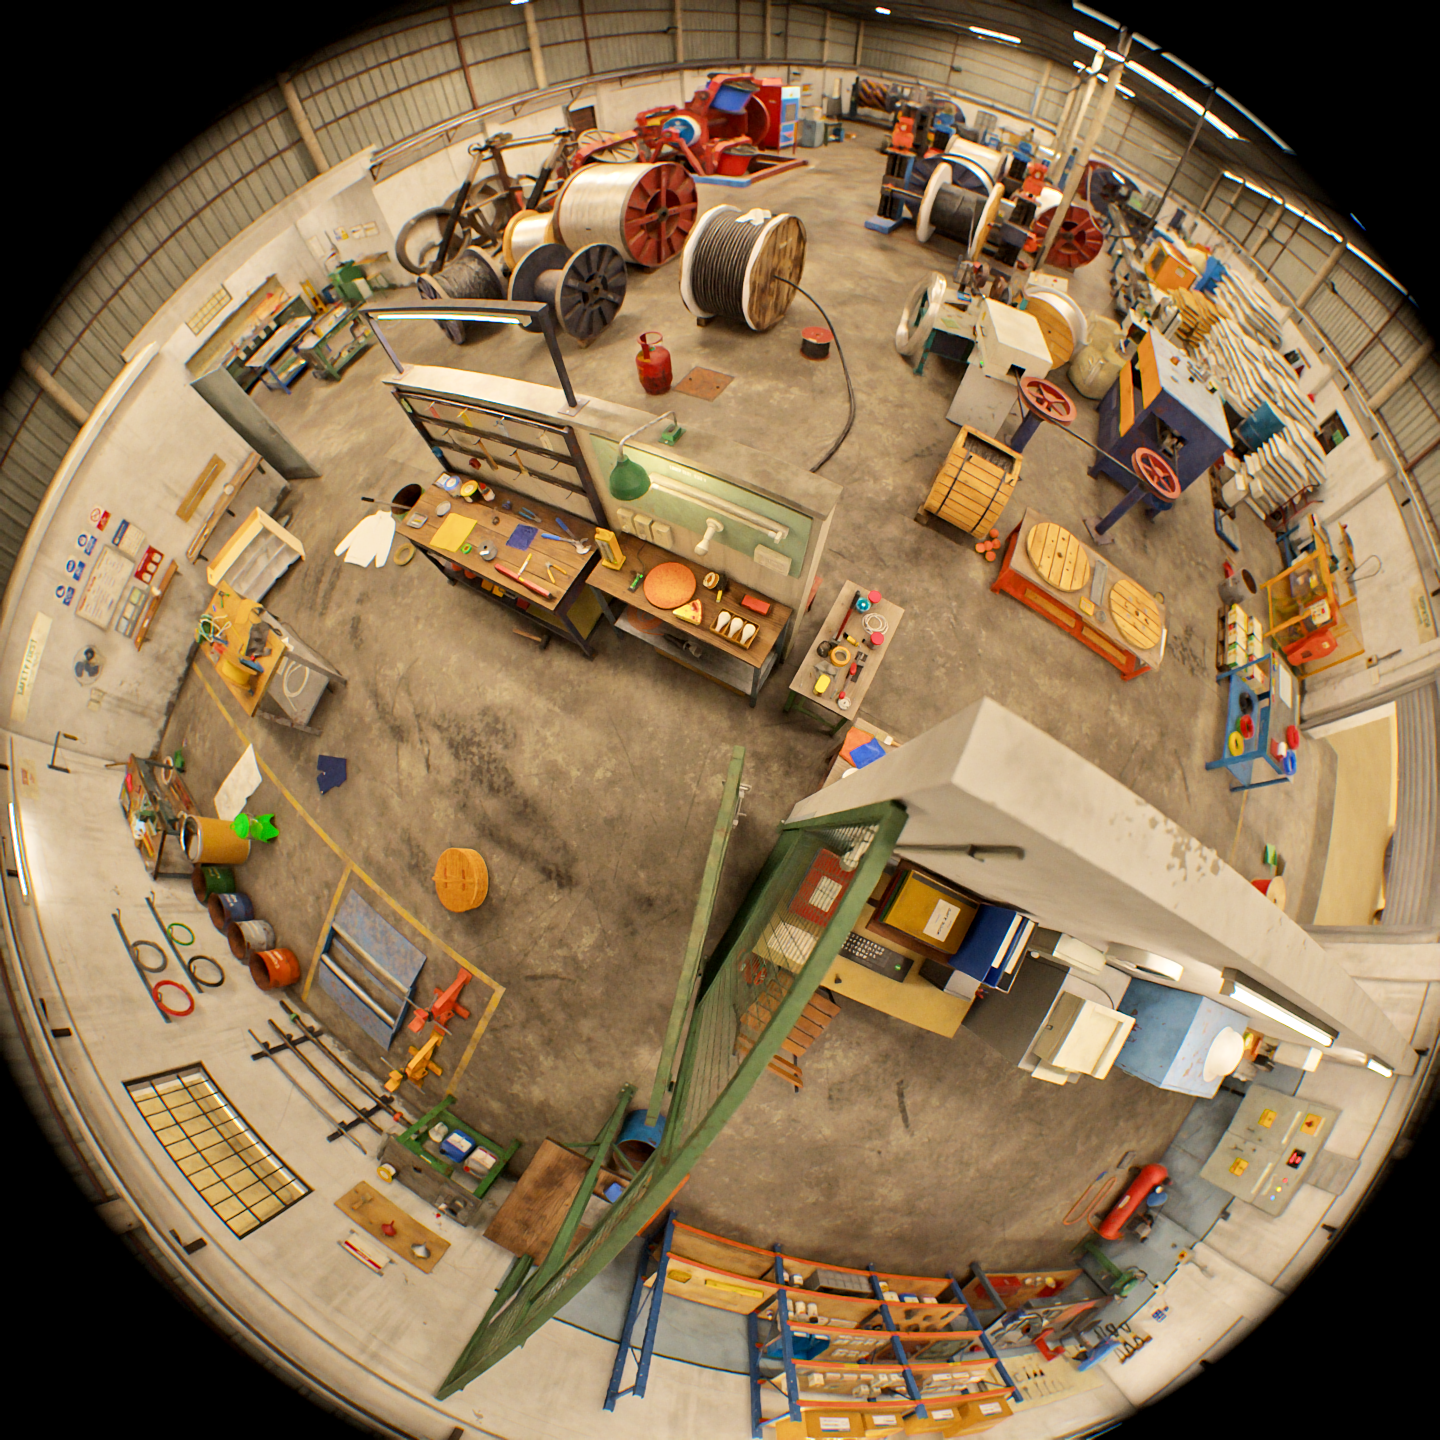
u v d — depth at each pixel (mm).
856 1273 2229
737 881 3165
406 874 3151
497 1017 2936
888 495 3794
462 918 3092
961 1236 2398
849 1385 1017
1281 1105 1381
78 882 1281
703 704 3415
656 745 3357
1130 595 3130
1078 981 1763
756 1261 2250
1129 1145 2482
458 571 3451
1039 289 3632
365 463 4032
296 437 4271
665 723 3389
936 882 1688
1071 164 5768
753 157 5995
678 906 3130
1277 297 2834
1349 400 1899
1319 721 2975
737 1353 1395
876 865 929
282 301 4244
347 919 3000
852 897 916
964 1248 2350
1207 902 641
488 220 5020
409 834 3217
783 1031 859
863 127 8027
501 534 2790
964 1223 2439
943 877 1741
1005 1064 2815
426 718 3406
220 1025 1836
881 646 2919
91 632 1961
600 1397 740
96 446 1193
